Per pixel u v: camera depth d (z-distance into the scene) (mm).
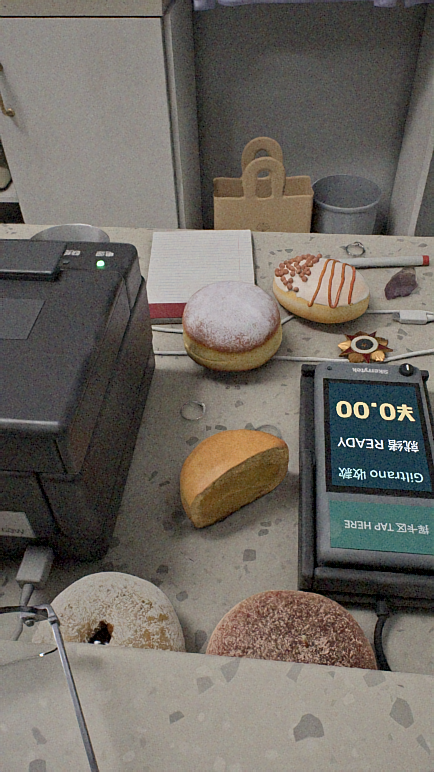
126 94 1519
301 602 333
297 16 1694
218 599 381
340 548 359
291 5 1676
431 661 352
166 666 188
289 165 2000
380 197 1834
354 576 353
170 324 569
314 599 337
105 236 641
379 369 463
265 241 662
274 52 1764
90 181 1697
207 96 1871
